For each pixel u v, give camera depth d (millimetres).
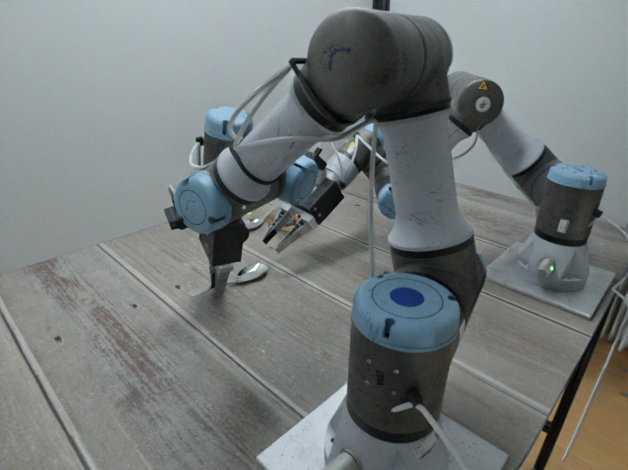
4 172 728
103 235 897
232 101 1025
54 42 721
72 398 514
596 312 691
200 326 649
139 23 813
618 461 1390
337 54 294
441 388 354
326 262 836
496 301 719
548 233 727
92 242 884
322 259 846
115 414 494
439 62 372
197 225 429
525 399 522
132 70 832
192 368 567
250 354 594
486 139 791
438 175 400
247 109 1064
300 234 771
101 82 798
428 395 345
